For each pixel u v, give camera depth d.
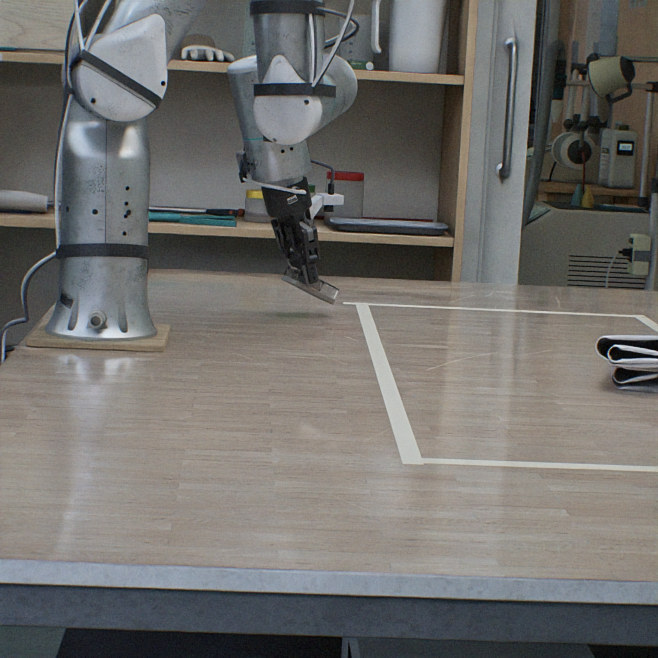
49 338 2.168
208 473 1.516
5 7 3.335
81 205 2.162
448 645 1.922
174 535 1.306
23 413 1.735
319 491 1.471
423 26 3.372
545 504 1.466
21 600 1.234
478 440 1.720
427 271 3.736
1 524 1.310
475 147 3.703
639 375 2.101
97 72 2.058
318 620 1.249
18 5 3.337
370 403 1.889
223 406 1.828
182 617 1.243
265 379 2.006
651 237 5.454
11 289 3.697
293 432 1.712
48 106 3.634
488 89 3.683
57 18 3.346
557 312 2.760
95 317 2.158
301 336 2.358
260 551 1.274
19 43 3.349
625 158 6.380
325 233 3.375
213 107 3.652
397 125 3.678
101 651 2.386
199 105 3.649
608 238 5.795
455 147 3.432
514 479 1.555
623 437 1.773
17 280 3.694
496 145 3.766
